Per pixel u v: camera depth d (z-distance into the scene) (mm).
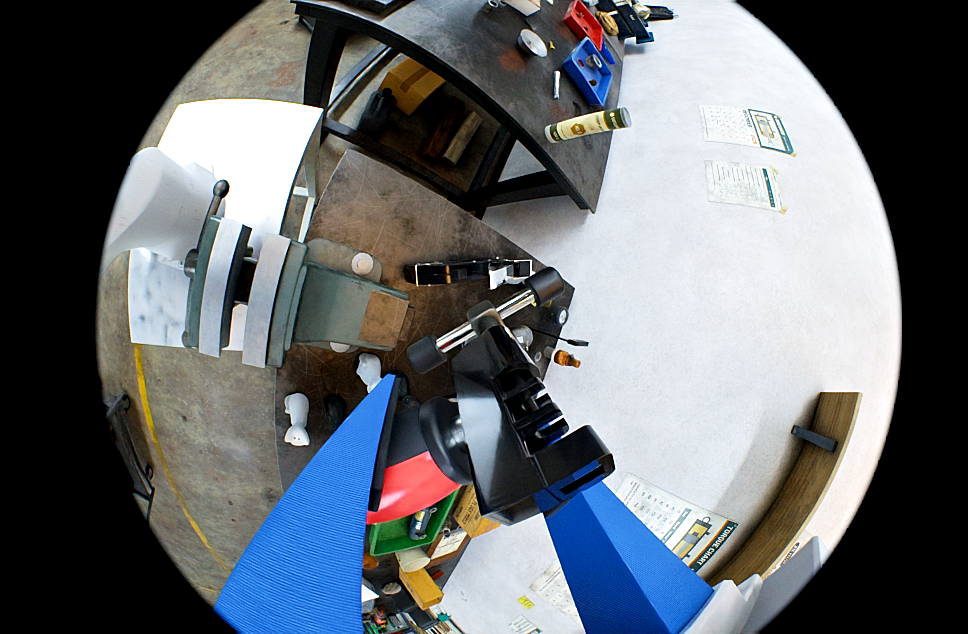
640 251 686
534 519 718
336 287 237
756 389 365
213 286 102
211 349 108
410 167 942
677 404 523
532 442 54
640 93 708
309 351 311
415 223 382
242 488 675
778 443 270
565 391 784
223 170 148
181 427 393
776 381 323
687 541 348
